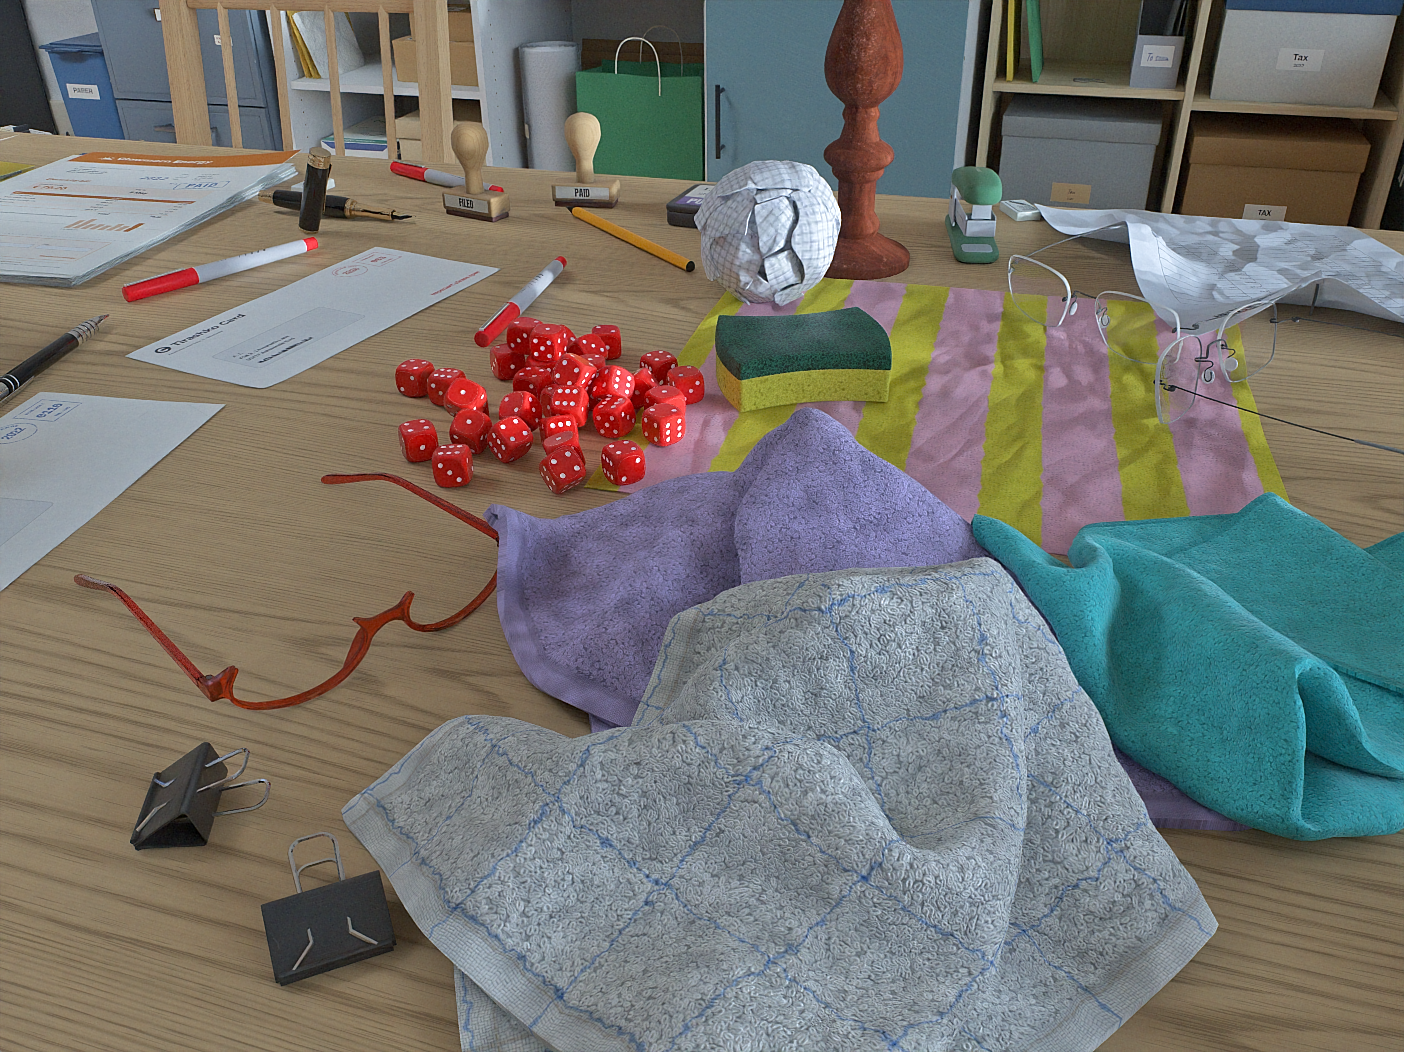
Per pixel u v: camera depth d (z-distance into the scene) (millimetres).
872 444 591
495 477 568
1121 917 329
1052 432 600
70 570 503
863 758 339
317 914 331
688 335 717
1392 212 2910
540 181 1013
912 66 2638
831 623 338
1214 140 2764
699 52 3328
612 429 597
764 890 313
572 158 3151
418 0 1401
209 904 349
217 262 808
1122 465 570
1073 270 807
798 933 307
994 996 309
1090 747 351
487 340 700
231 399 647
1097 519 527
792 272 726
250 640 459
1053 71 2942
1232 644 380
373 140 3245
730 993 289
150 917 345
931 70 2630
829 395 631
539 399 631
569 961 312
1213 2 2919
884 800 334
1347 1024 310
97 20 3162
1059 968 321
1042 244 855
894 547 428
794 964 300
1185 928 325
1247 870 355
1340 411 618
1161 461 572
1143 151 2832
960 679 337
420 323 738
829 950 303
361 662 447
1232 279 787
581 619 452
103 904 349
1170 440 591
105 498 553
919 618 338
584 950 314
